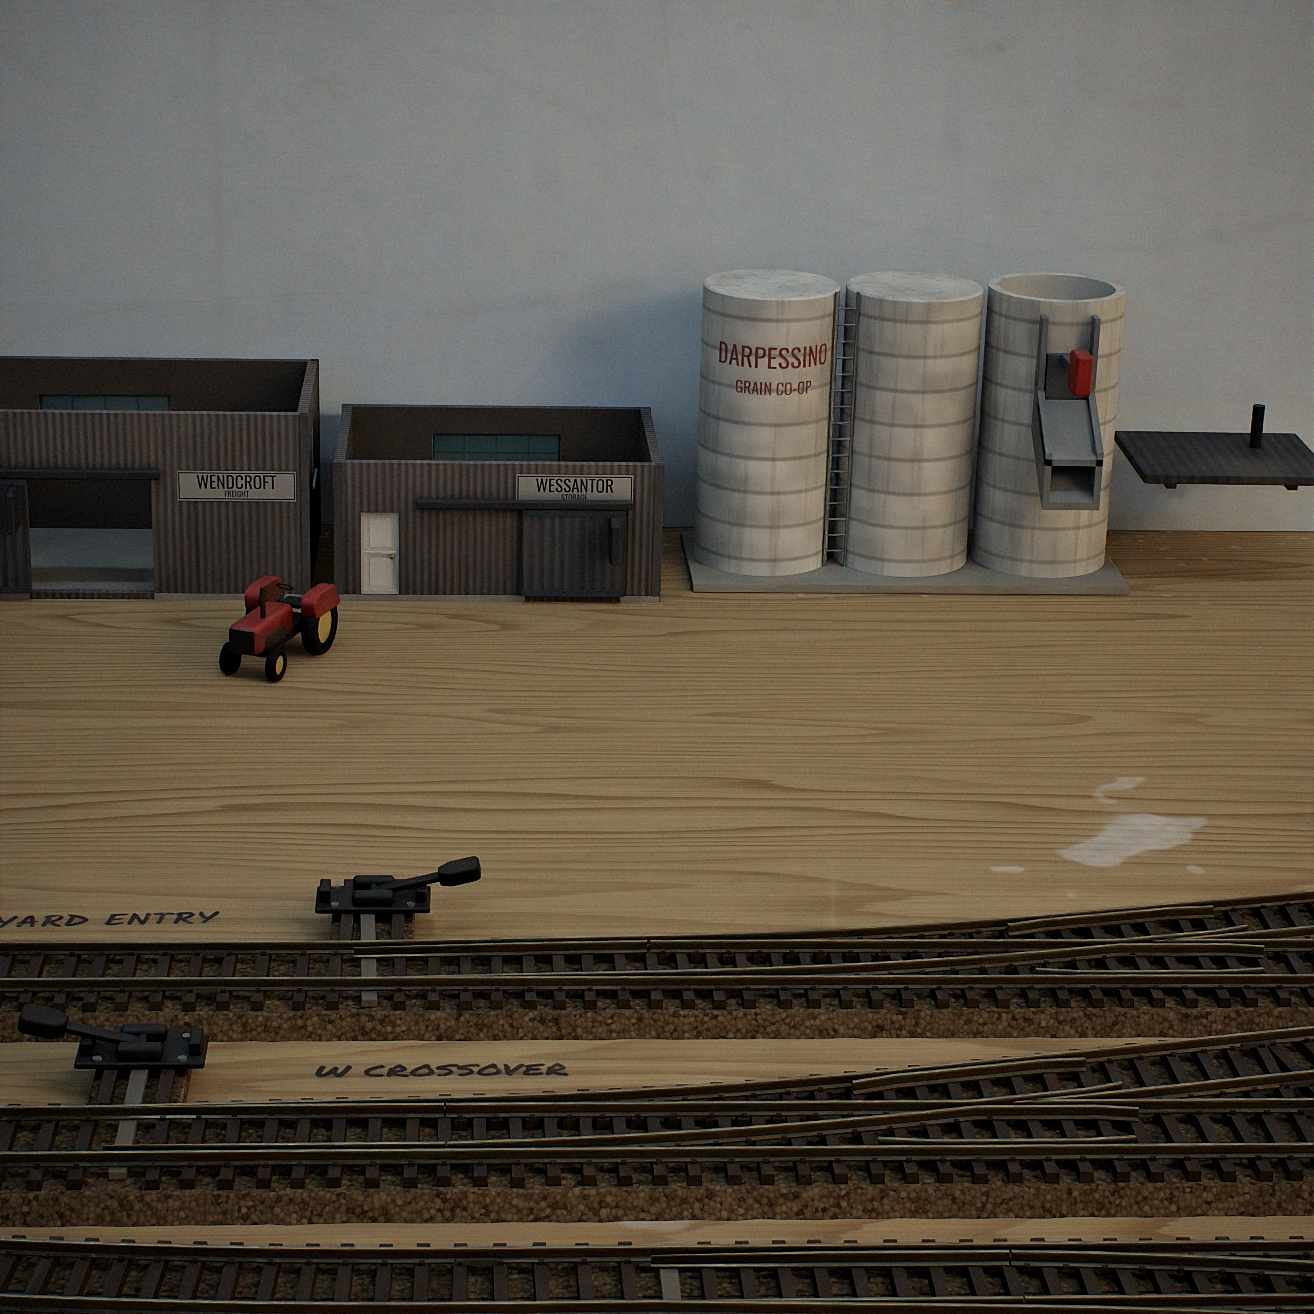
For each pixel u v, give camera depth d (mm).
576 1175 543
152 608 854
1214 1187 546
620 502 858
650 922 660
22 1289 502
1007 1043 608
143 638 829
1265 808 733
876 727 779
